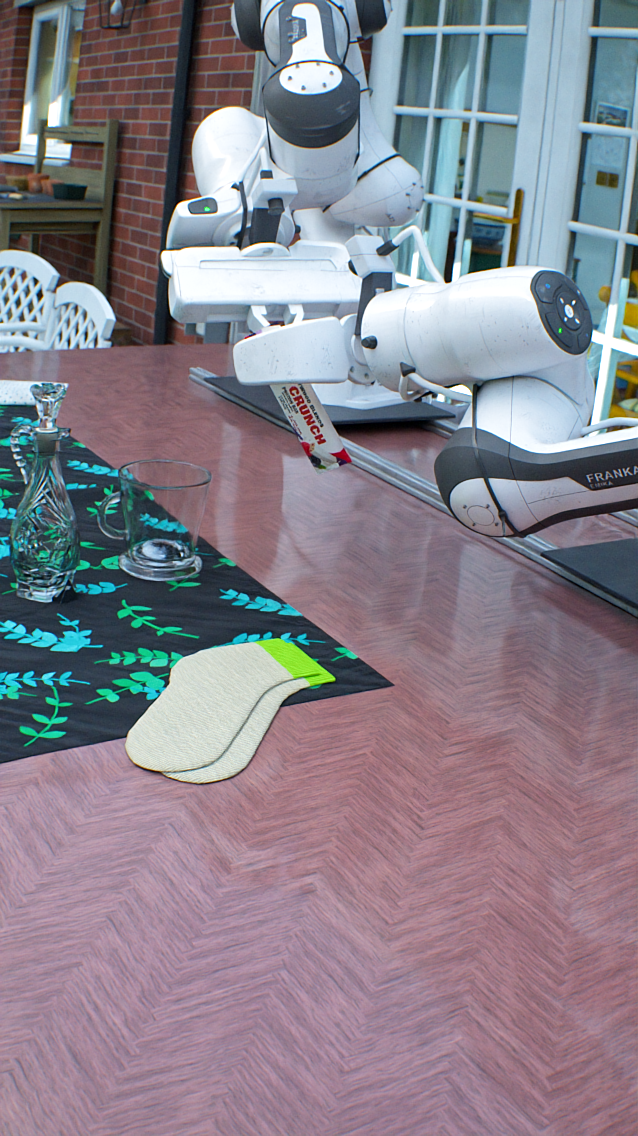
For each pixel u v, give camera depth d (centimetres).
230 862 69.5
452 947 63.5
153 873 67.5
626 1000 59.6
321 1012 57.4
